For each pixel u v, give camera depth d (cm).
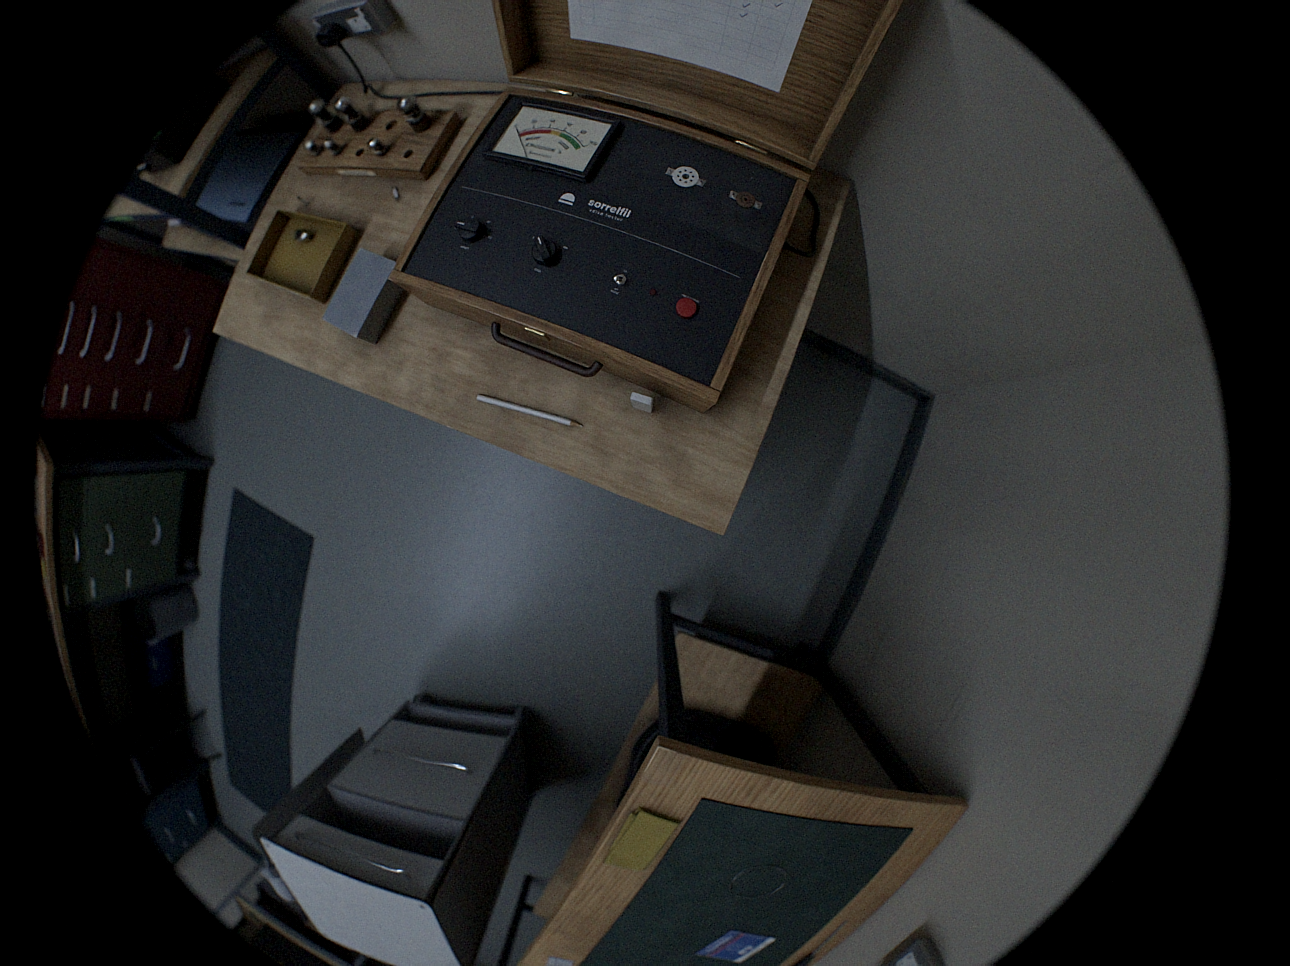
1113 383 52.1
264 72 38.2
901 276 74.4
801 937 55.0
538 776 145.8
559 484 137.3
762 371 56.6
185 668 152.9
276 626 145.9
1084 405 60.0
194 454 143.1
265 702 149.8
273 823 69.7
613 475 58.3
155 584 118.6
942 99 31.3
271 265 57.5
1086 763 35.4
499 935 156.7
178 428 142.7
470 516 139.2
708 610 138.5
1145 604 36.4
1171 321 31.9
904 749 78.9
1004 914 30.9
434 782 96.3
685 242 45.2
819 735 114.2
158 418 118.3
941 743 69.4
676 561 137.7
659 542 137.5
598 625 140.2
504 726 132.3
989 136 32.2
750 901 54.3
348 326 53.2
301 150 56.0
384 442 138.7
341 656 145.7
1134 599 39.0
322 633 145.4
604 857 54.6
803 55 31.0
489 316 48.4
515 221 45.7
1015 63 19.2
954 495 98.9
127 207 40.0
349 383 58.8
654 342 46.2
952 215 50.5
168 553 124.1
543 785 146.1
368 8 31.9
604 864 54.8
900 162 46.2
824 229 54.5
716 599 138.1
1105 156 20.8
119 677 132.7
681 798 53.2
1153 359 41.2
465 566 140.6
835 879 53.5
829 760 103.3
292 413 139.4
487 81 56.2
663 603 126.3
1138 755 26.3
